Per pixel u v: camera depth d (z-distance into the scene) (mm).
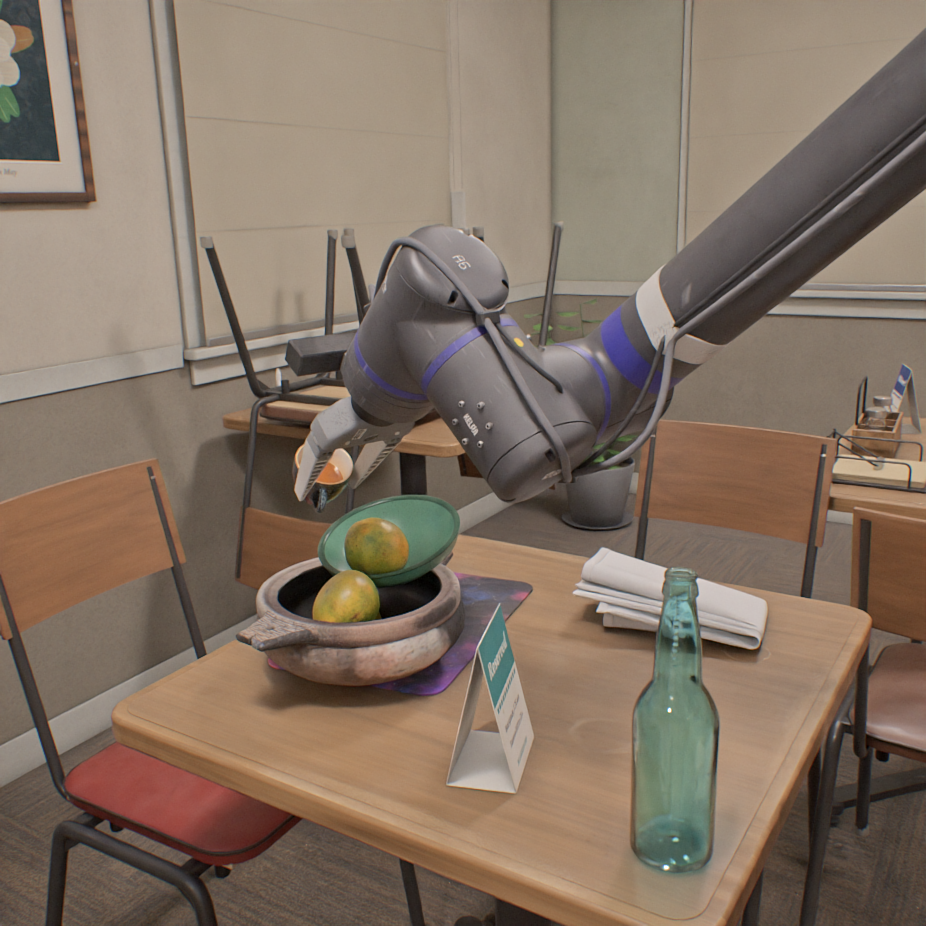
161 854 1977
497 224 3841
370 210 3082
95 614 2402
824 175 677
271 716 1041
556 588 1365
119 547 1642
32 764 2289
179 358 2525
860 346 3667
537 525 3937
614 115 3965
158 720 1039
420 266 774
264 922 1780
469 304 776
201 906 1274
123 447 2414
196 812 1345
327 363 945
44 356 2196
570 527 3902
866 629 1213
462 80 3509
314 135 2818
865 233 704
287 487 2957
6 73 2028
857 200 631
